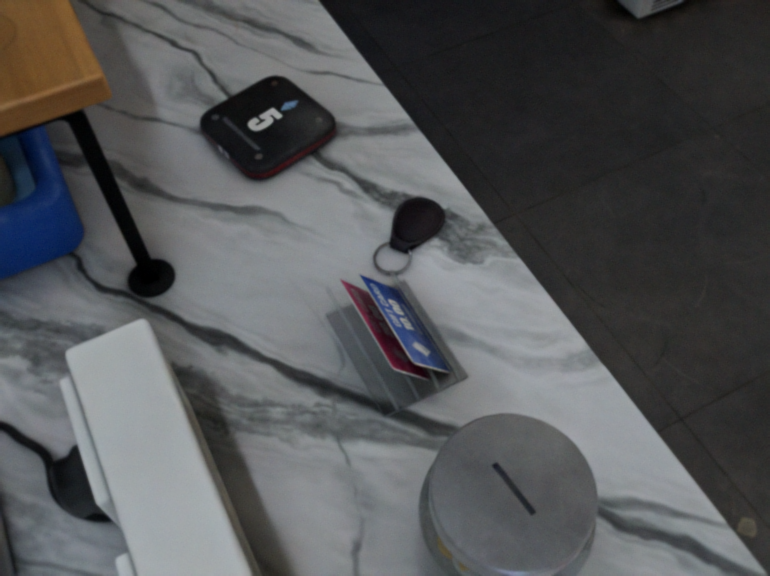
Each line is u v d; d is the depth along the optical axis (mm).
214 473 456
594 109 2037
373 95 752
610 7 2278
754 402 1551
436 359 569
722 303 1686
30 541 514
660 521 512
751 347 1623
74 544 512
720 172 1902
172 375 473
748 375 1586
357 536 511
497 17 2264
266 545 509
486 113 2038
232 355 591
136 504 406
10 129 451
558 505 389
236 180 693
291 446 548
